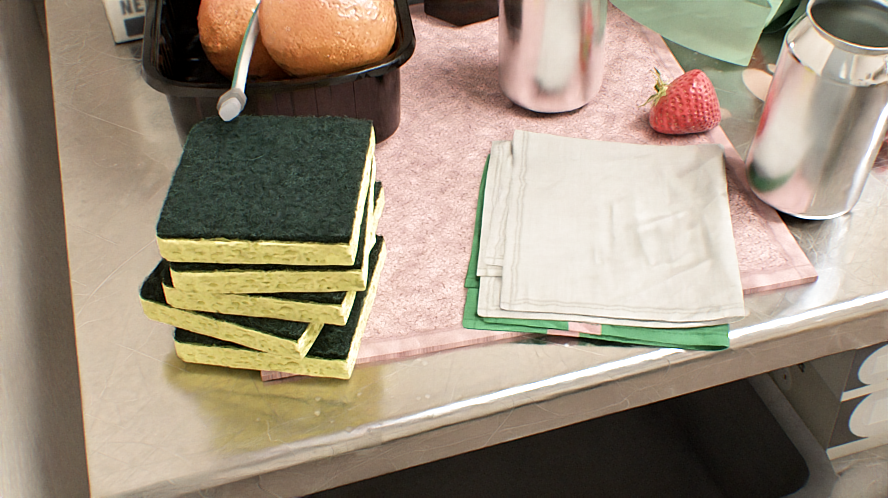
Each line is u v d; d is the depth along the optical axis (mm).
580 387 578
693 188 654
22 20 1054
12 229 738
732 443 1259
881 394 1282
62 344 840
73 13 848
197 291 542
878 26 625
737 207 660
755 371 613
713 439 1297
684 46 774
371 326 599
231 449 549
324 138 571
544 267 616
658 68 766
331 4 643
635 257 620
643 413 1398
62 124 746
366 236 550
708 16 757
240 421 561
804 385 1341
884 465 1336
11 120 843
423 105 743
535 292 606
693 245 620
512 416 575
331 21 644
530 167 679
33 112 980
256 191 542
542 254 623
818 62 587
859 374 1215
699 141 706
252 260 529
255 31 681
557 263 618
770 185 640
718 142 705
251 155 561
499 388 572
